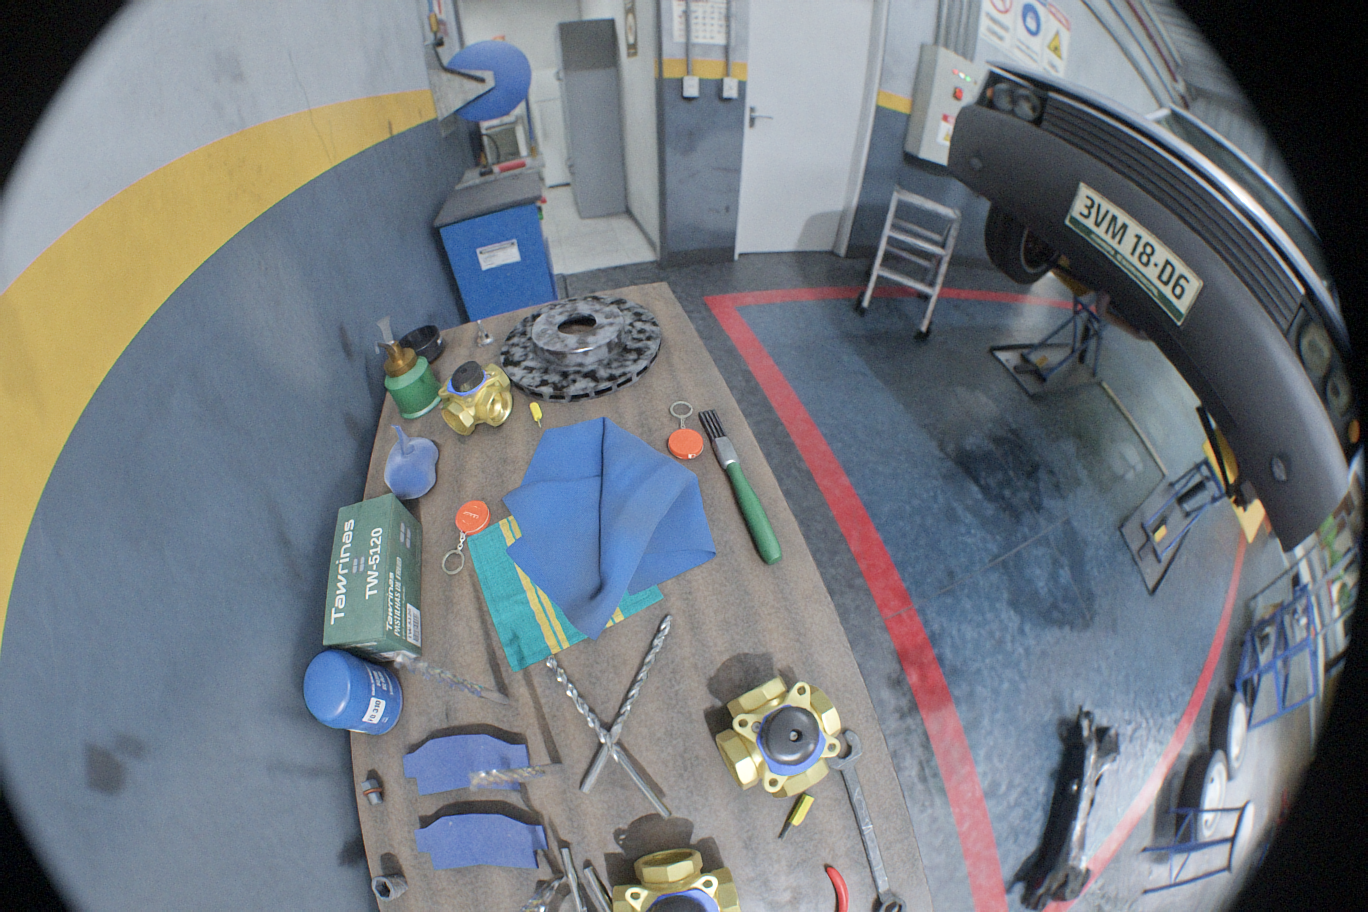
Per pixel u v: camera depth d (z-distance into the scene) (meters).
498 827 0.266
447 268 1.081
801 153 2.021
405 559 0.391
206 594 0.195
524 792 0.299
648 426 0.527
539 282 1.166
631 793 0.300
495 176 1.239
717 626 0.384
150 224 0.107
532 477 0.488
